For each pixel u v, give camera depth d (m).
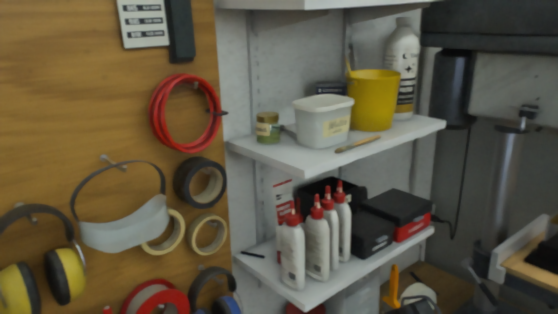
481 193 1.586
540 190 1.440
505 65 1.072
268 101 1.087
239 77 1.013
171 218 0.962
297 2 0.744
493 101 1.111
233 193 1.085
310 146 0.952
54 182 0.789
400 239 1.152
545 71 1.015
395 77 1.009
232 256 1.135
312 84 1.172
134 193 0.891
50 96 0.752
